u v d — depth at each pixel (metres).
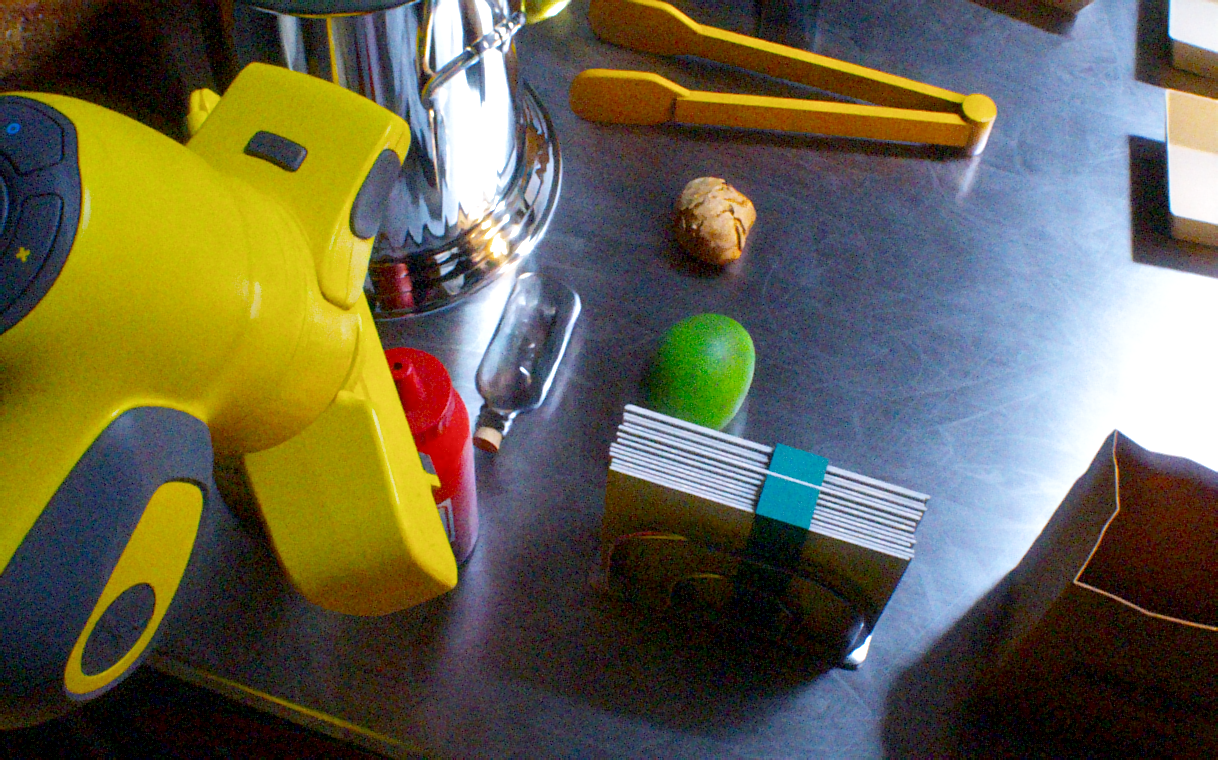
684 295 0.907
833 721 0.789
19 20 0.867
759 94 0.981
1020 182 0.958
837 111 0.938
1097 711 0.747
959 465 0.862
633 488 0.724
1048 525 0.779
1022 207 0.949
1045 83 0.999
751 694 0.795
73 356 0.379
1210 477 0.686
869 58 1.000
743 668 0.801
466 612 0.810
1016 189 0.955
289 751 1.023
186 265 0.407
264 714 0.955
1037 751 0.783
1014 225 0.942
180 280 0.405
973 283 0.920
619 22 0.975
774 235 0.930
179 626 0.798
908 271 0.922
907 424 0.873
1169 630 0.652
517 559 0.825
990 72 1.000
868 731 0.787
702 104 0.940
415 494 0.596
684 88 0.981
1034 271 0.926
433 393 0.697
